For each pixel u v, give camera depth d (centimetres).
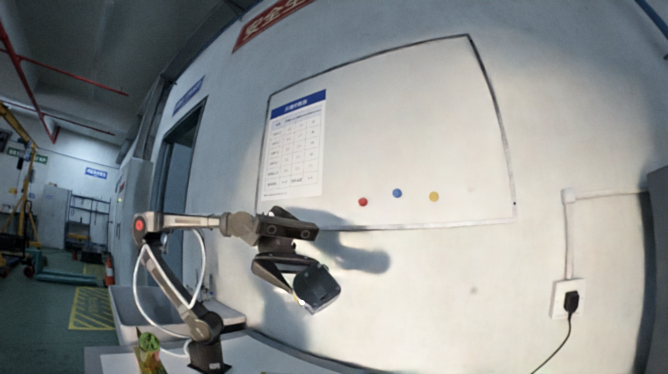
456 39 50.9
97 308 159.5
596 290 23.1
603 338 18.3
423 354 44.9
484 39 47.0
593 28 23.5
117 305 68.2
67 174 384.6
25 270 120.6
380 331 52.5
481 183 44.6
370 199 59.6
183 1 165.0
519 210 39.5
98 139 481.0
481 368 35.5
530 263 35.8
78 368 61.8
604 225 24.6
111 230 520.6
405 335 48.8
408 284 51.5
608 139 24.8
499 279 39.5
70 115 251.1
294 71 89.0
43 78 166.9
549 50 34.4
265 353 56.5
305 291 30.9
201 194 114.1
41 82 171.2
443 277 47.2
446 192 49.1
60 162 360.1
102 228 491.6
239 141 100.7
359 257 60.0
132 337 41.3
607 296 20.7
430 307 47.3
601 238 24.7
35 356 44.1
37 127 275.6
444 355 41.9
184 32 216.4
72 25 116.8
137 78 282.1
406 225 52.8
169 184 199.5
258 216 40.5
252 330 77.4
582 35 26.4
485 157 44.7
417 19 60.7
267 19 118.6
